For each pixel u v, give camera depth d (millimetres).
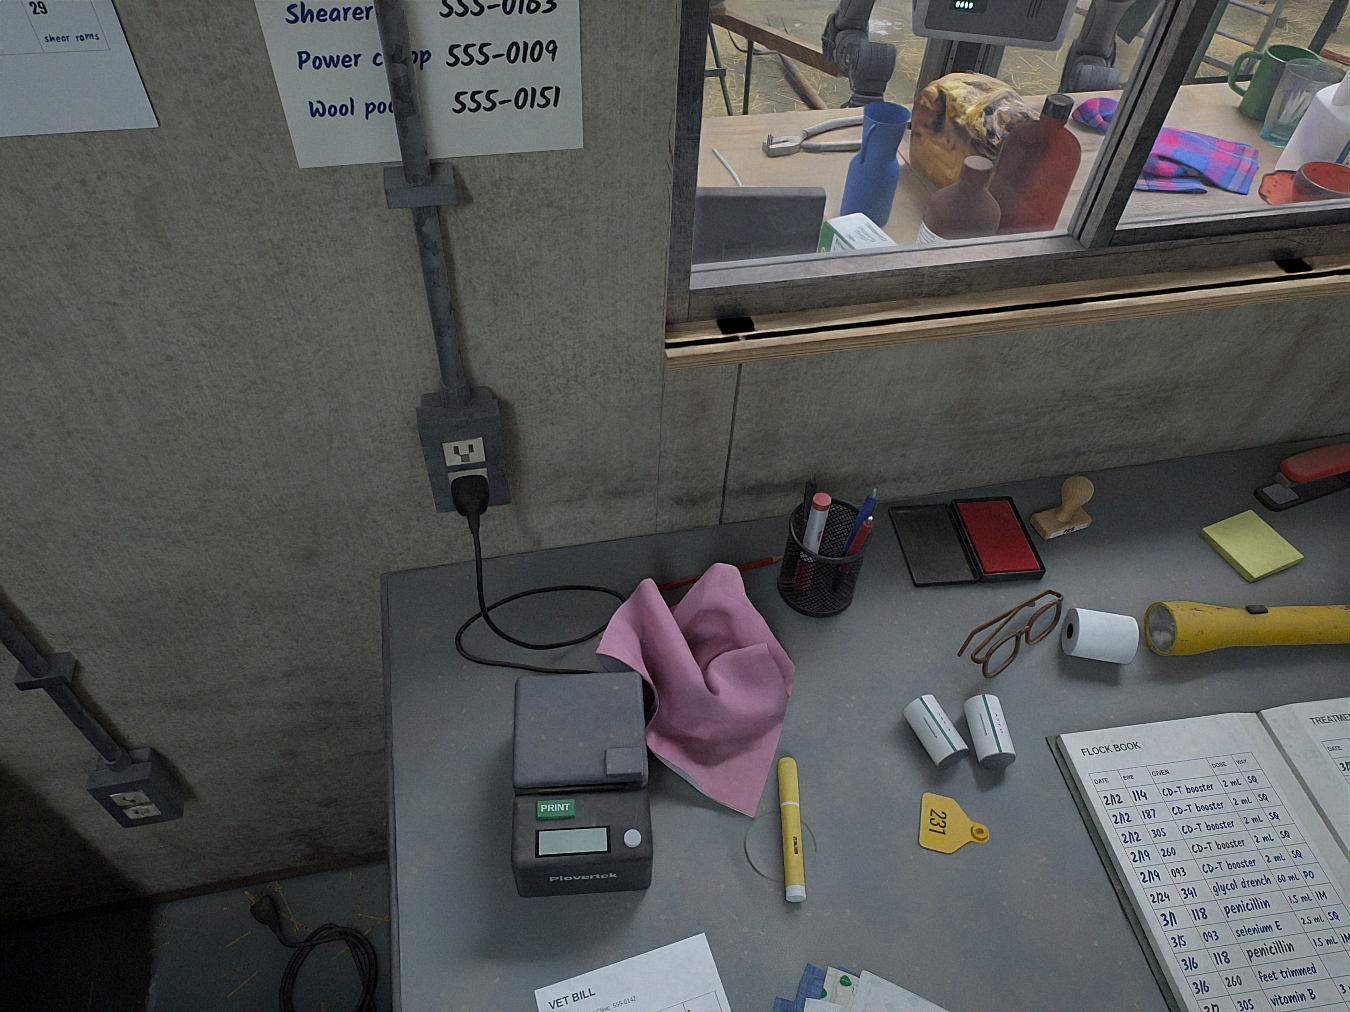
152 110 606
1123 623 919
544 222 730
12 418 758
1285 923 766
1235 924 764
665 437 937
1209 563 1037
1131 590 1008
